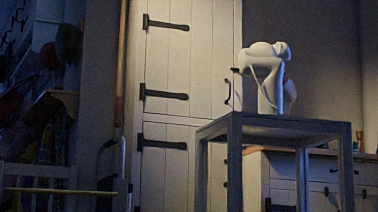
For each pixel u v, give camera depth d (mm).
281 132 2862
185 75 3205
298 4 3872
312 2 3910
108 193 1937
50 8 3892
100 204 3011
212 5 3354
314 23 3877
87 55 3350
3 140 3904
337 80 3832
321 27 3887
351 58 3905
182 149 3105
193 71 3225
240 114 2580
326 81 3804
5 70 4530
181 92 3176
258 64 2843
